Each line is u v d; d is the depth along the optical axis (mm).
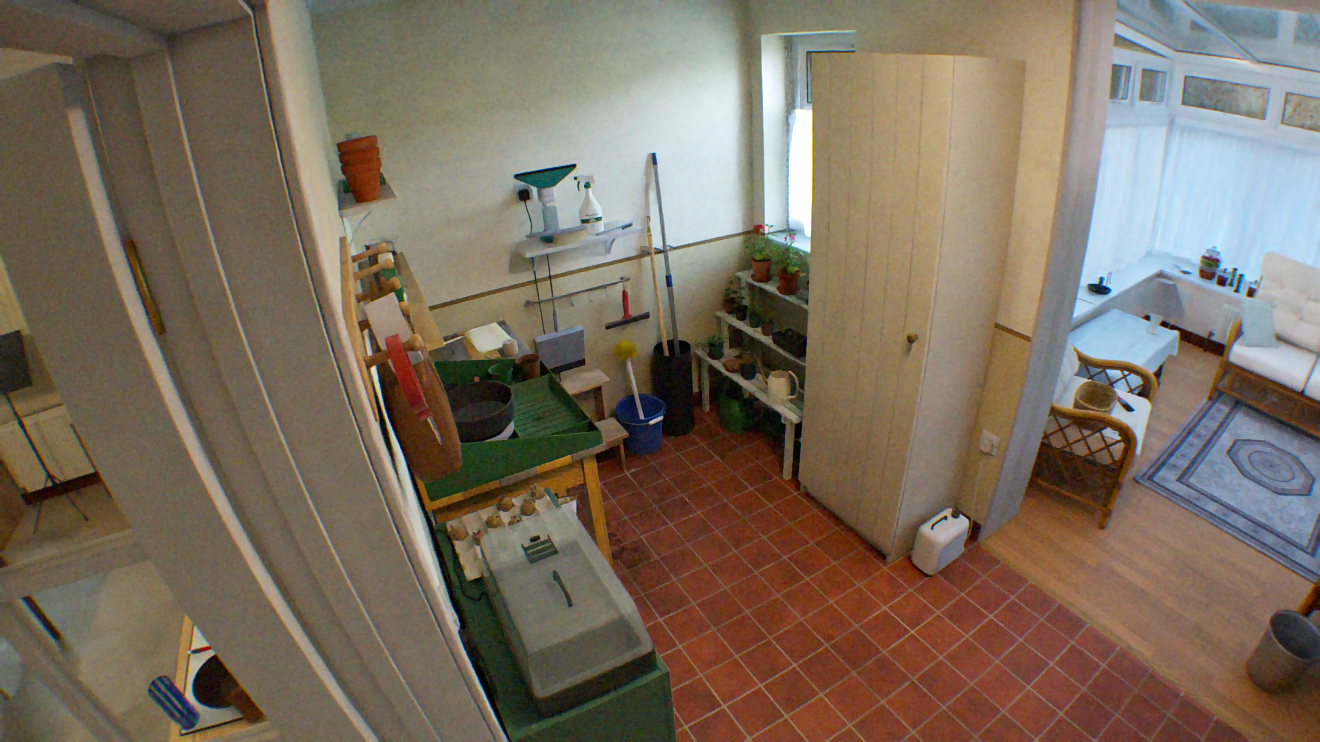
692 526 2700
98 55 346
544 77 2484
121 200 397
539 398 2125
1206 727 1423
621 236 2720
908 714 1754
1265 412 2900
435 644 733
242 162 442
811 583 2335
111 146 378
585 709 1107
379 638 679
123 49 314
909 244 1849
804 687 1907
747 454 3156
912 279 1879
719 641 2121
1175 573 2039
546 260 2821
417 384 814
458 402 1863
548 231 2558
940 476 2307
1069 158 1678
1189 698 1538
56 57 1576
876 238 1972
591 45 2524
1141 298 3123
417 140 2330
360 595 651
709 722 1819
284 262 491
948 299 1877
